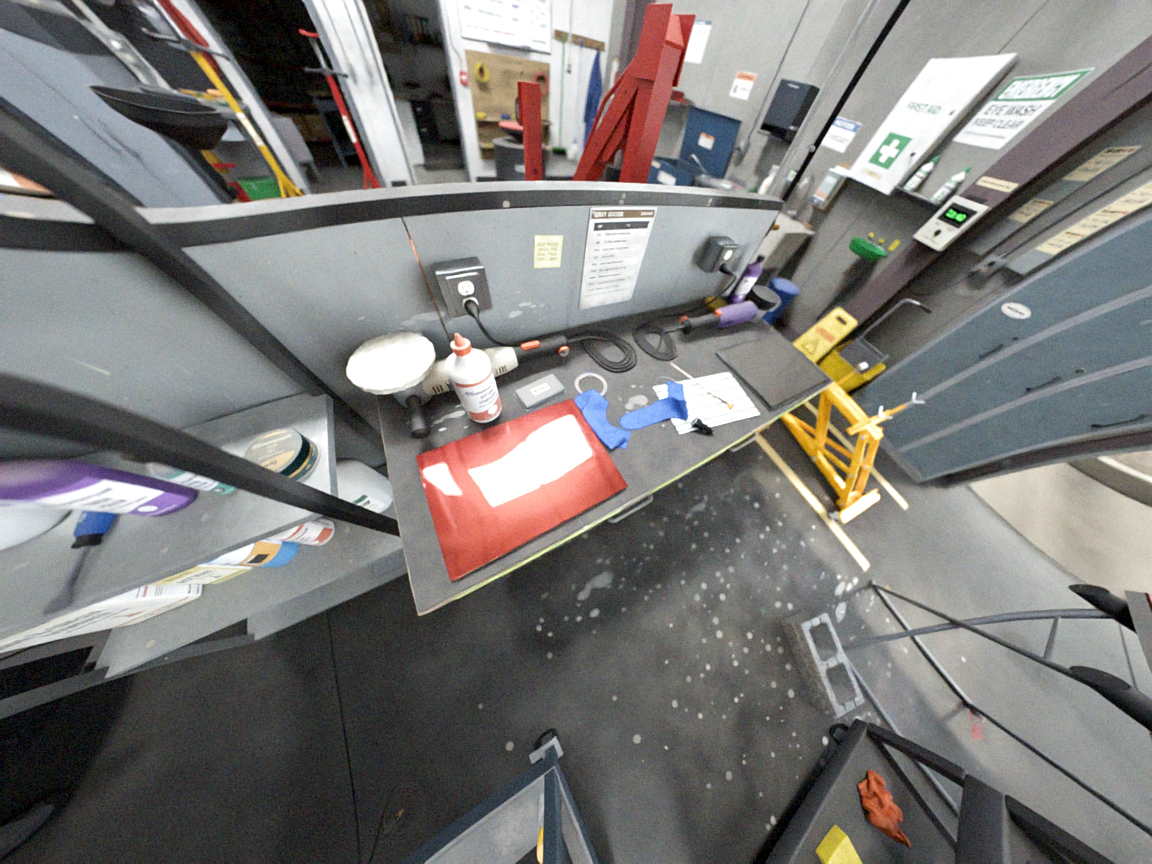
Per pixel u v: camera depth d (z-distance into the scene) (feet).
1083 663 4.173
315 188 10.693
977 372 4.528
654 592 4.044
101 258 0.945
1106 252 3.236
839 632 4.000
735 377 2.703
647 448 2.079
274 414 1.721
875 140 5.035
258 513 1.383
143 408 1.390
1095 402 3.589
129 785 2.288
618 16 9.117
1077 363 3.598
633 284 2.709
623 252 2.321
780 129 6.684
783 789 2.882
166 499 1.225
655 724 3.162
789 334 8.852
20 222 0.840
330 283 1.462
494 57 9.002
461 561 1.450
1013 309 3.909
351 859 2.214
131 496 1.109
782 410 2.543
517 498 1.687
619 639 3.650
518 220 1.713
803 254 7.602
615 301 2.792
